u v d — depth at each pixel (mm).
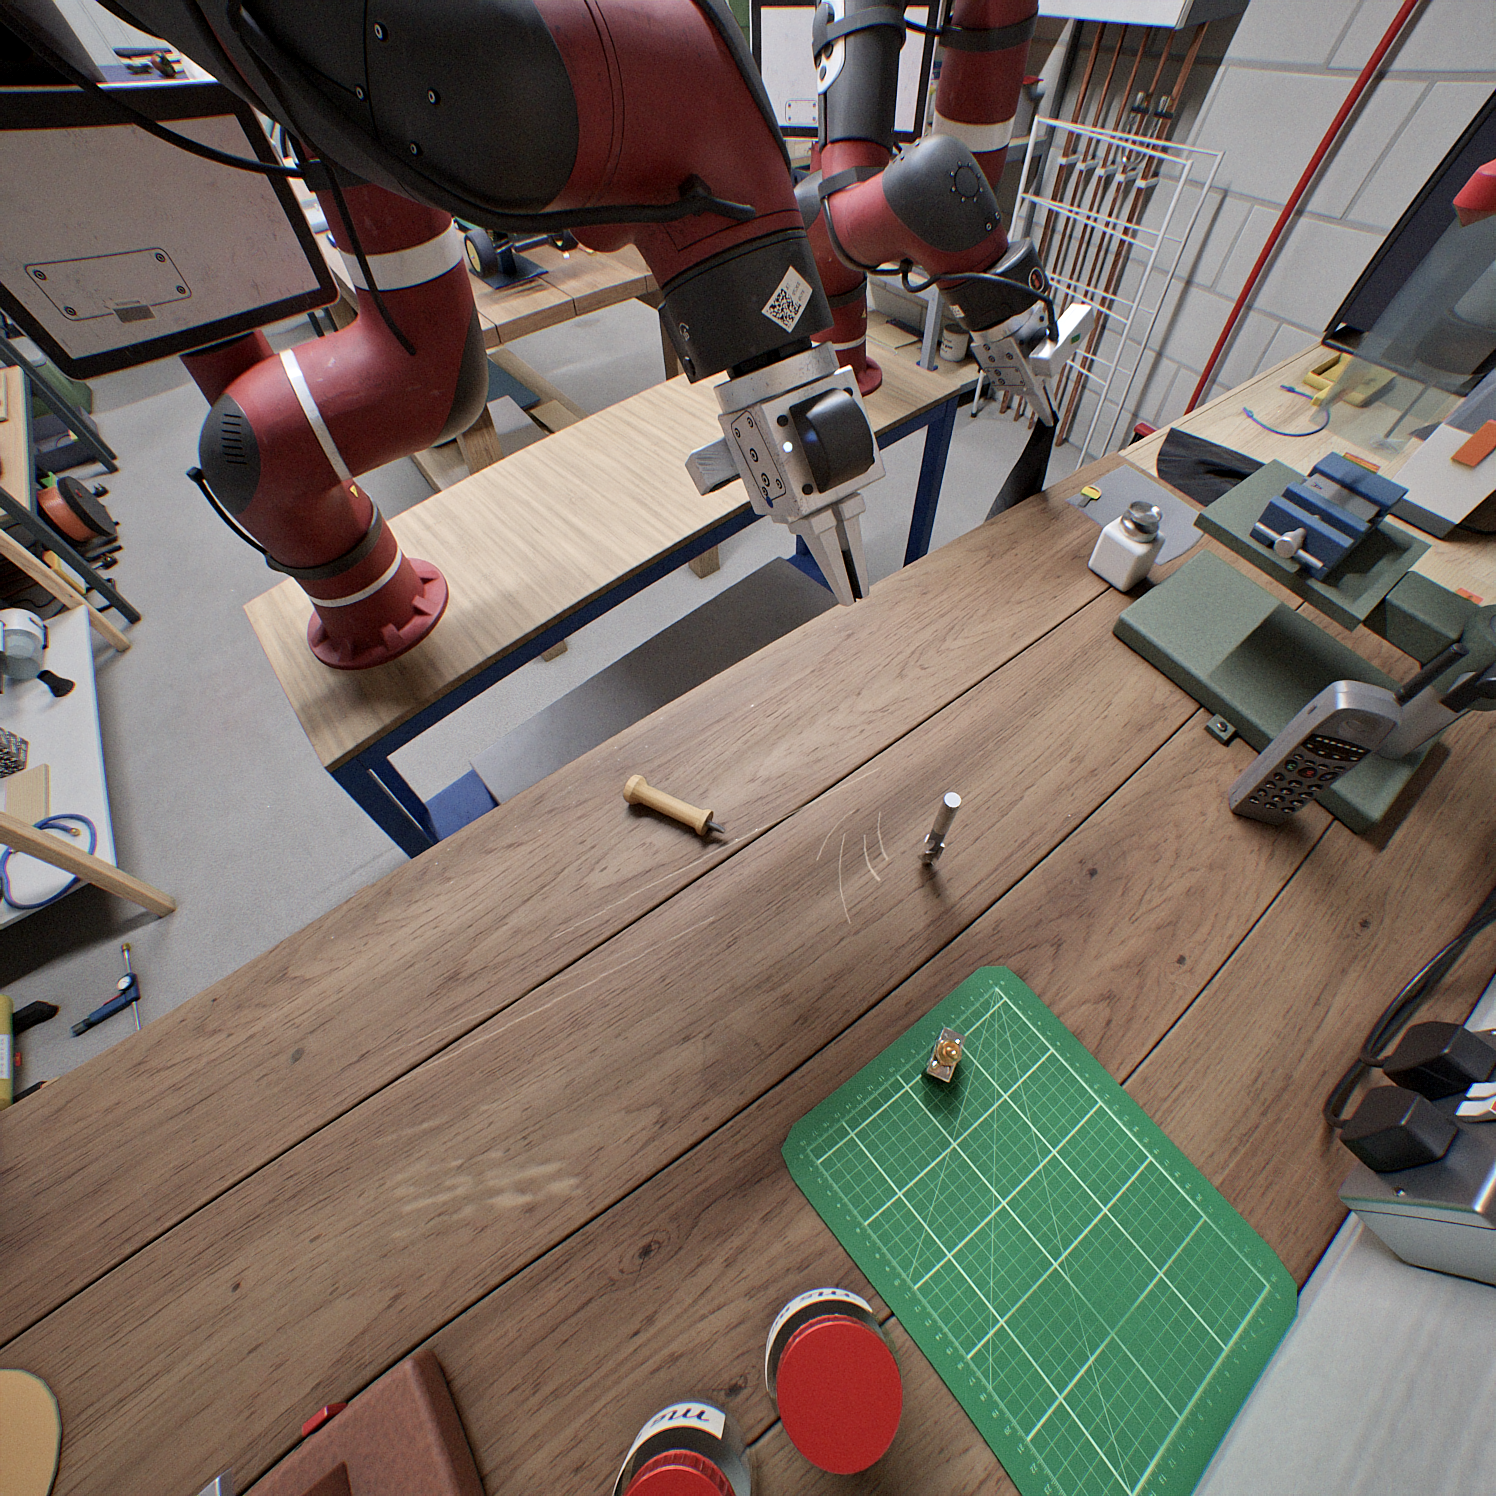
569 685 1825
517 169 214
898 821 574
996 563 747
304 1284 388
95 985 1372
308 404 561
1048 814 573
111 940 1432
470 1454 333
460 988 502
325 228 1573
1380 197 1396
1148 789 584
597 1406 355
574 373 2802
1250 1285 375
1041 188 1970
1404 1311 320
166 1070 462
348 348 571
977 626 694
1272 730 580
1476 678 434
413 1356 345
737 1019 488
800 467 355
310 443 577
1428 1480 264
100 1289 388
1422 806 563
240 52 204
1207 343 1837
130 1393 361
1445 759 591
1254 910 516
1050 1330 368
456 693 853
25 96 428
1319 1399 316
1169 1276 380
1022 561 749
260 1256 396
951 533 2137
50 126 439
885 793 589
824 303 331
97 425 2849
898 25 597
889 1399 288
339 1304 382
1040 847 557
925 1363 364
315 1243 401
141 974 1386
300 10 191
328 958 514
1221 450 971
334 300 593
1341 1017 464
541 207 237
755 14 784
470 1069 468
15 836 1126
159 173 474
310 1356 368
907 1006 490
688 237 296
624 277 1246
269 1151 432
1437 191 993
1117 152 1745
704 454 416
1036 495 818
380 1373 365
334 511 714
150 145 464
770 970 508
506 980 506
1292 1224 393
